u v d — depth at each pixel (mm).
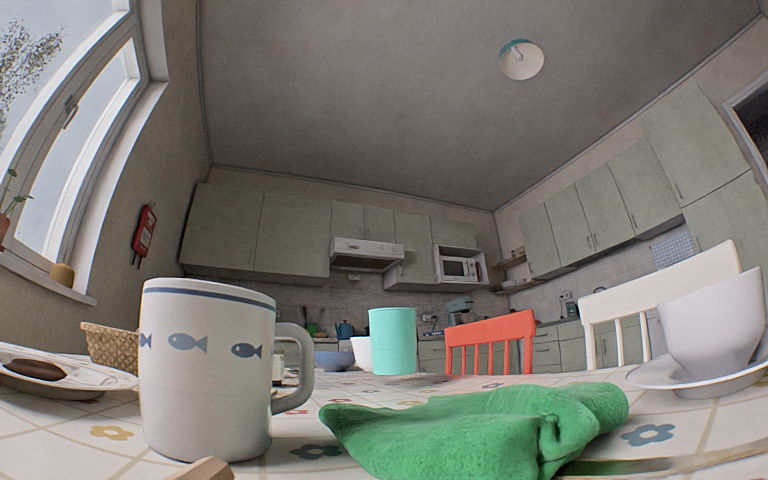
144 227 1166
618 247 2111
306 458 118
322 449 134
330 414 162
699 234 1092
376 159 2699
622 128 2070
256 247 2115
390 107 2086
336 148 2513
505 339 738
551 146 2497
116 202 897
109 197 840
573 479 64
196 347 106
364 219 2596
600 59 1482
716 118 908
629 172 1794
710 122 957
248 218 2171
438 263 2660
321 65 1678
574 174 2640
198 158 2061
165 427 87
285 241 2229
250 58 1536
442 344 2126
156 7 728
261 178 2694
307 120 2155
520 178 3049
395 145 2518
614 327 1607
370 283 2735
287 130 2237
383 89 1915
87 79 579
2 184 299
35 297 403
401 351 388
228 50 1439
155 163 1247
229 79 1660
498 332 767
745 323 63
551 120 2162
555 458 71
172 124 1357
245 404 113
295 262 2199
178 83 1262
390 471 85
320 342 1796
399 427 118
